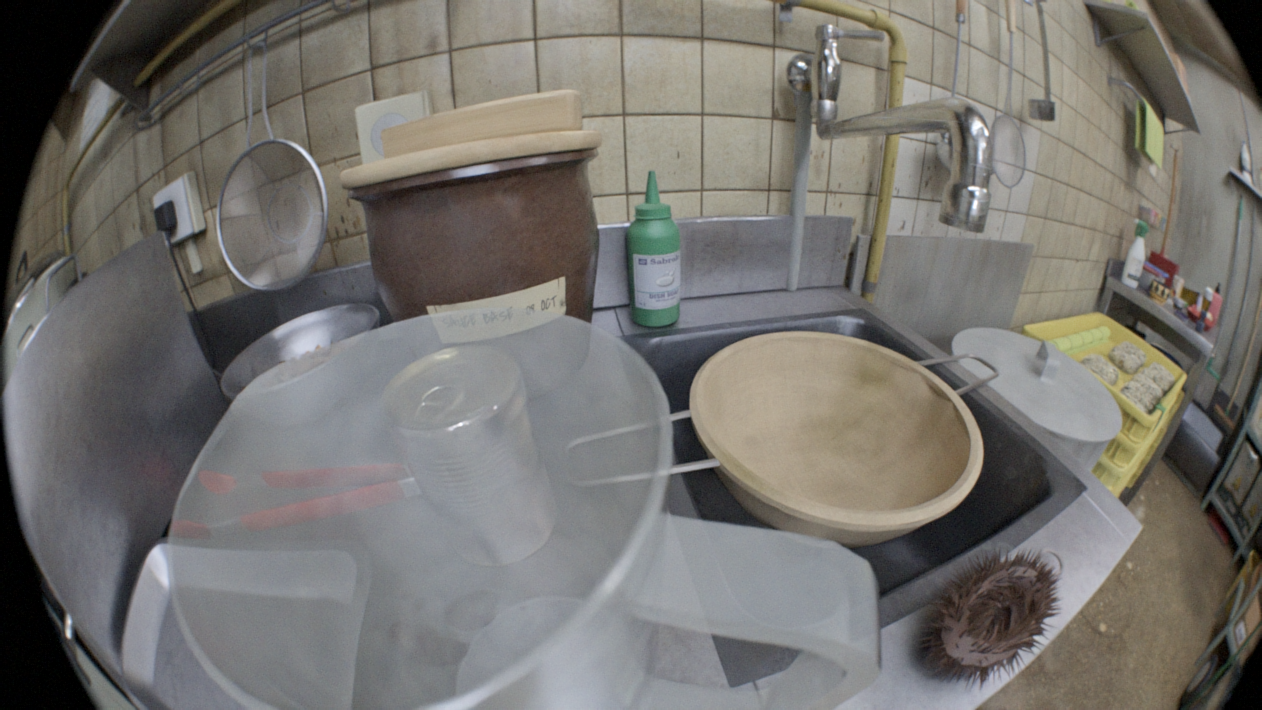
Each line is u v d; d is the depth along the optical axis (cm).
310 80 30.4
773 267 55.0
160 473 17.3
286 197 33.8
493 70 37.2
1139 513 86.4
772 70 43.9
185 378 22.4
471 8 32.4
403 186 20.8
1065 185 64.2
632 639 6.3
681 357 46.8
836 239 54.9
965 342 59.0
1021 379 47.8
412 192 21.6
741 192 52.0
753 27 40.3
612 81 41.1
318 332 40.1
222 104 26.1
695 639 17.9
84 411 8.3
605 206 49.0
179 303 21.7
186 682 8.0
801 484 38.7
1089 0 33.3
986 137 12.6
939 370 38.3
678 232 43.4
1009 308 74.3
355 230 41.9
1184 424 88.4
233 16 19.5
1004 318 75.5
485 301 26.4
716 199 51.7
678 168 48.5
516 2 33.4
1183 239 92.2
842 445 42.4
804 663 8.4
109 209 20.4
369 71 32.8
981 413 32.7
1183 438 88.5
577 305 32.7
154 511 15.3
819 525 25.2
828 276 57.9
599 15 36.4
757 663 16.5
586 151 27.4
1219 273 67.6
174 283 20.8
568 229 28.4
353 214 40.8
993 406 32.5
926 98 48.9
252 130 30.2
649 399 8.5
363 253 43.6
